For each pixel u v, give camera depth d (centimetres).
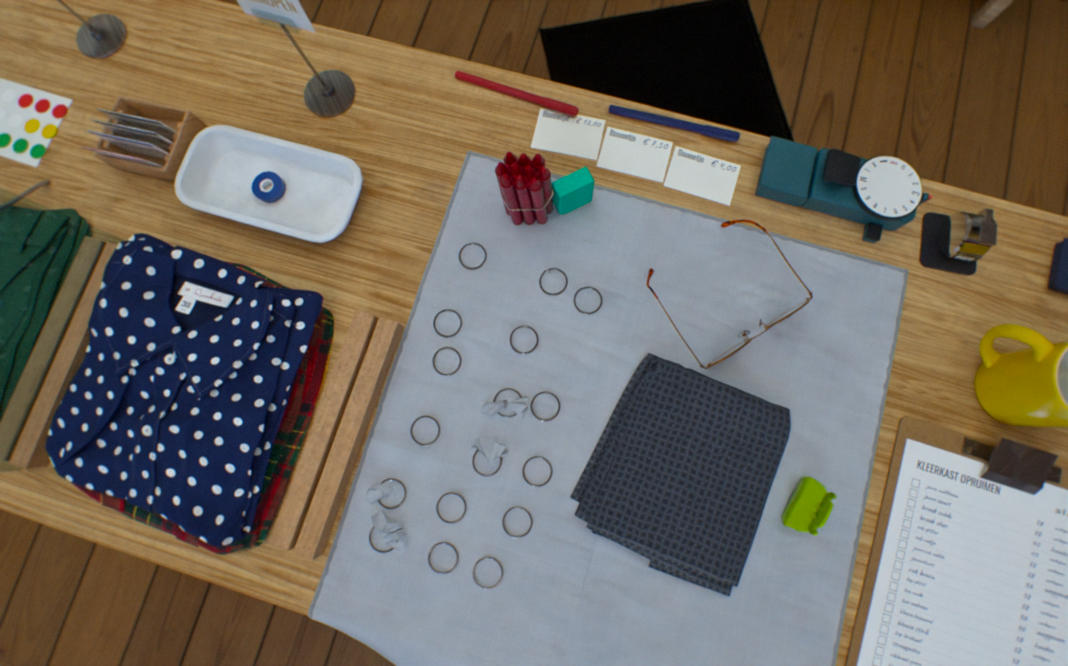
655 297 56.2
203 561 52.1
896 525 51.6
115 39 62.2
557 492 52.7
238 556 52.1
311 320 52.6
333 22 149.4
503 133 59.8
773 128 141.7
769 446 51.2
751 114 141.6
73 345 53.7
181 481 48.6
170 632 121.3
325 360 55.0
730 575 49.5
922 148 140.4
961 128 141.3
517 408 53.8
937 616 50.1
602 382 54.7
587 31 147.5
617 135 59.6
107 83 61.7
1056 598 50.2
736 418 51.6
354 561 51.9
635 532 50.2
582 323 55.8
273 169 59.1
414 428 54.1
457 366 55.1
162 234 58.2
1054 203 137.2
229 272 52.9
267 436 50.6
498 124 60.0
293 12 47.6
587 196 55.9
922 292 56.0
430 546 52.0
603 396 54.4
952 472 52.4
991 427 53.5
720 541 49.7
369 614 50.8
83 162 59.9
